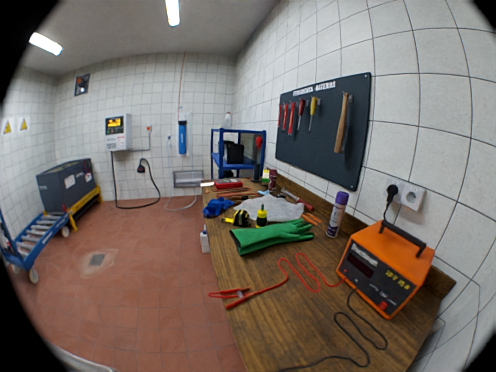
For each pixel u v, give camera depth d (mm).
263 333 256
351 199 669
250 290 378
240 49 2147
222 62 2405
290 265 475
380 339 193
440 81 233
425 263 233
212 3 945
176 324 745
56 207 941
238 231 567
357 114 581
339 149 633
